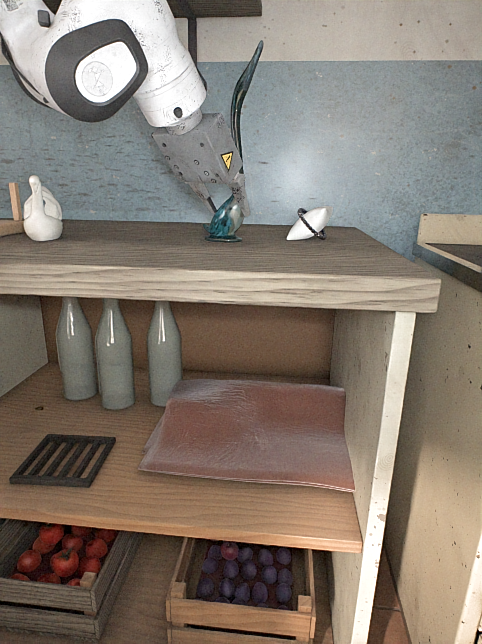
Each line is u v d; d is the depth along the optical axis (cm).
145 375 117.8
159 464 77.2
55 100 45.7
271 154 104.4
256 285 48.9
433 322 87.2
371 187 104.2
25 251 59.8
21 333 112.0
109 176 110.1
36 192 69.0
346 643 73.0
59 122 107.4
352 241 77.6
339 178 104.4
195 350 119.5
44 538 96.8
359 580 65.2
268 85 99.9
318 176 104.8
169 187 109.3
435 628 77.7
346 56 96.5
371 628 98.5
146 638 86.6
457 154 100.1
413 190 103.4
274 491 73.8
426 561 84.1
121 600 94.5
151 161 107.9
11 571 101.0
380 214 105.9
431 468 84.1
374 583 64.8
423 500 87.7
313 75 98.3
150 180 109.3
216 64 99.8
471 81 95.4
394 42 94.7
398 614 101.9
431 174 101.9
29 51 47.1
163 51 49.0
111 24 44.1
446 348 79.6
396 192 104.0
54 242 69.3
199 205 109.9
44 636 86.5
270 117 102.0
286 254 61.2
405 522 98.9
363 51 95.9
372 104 98.8
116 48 44.7
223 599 86.9
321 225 76.6
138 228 93.4
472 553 65.0
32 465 79.3
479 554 63.4
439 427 81.1
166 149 62.2
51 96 45.4
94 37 43.4
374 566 63.9
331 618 91.9
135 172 109.1
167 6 47.9
